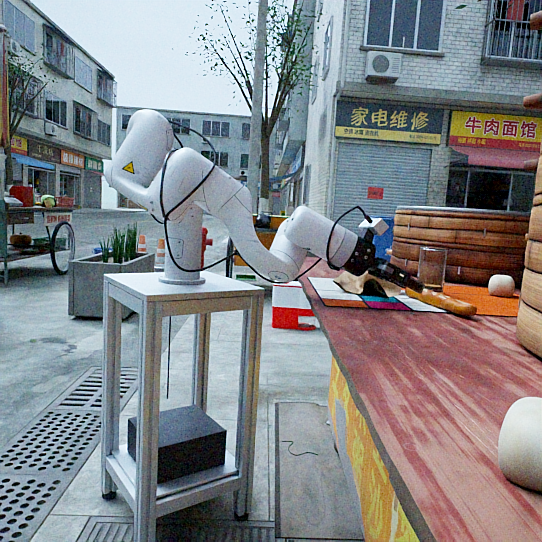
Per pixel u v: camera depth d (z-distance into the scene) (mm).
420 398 481
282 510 1382
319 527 1319
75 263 3319
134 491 1200
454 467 350
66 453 1618
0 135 4024
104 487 1368
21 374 2294
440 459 361
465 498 312
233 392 2248
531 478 318
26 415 1874
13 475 1472
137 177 920
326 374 2588
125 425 1846
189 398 2144
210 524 1307
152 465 1129
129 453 1350
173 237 1224
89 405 2004
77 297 3352
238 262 4677
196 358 1499
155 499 1147
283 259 939
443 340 722
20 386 2151
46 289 4400
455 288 1285
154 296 1070
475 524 286
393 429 406
